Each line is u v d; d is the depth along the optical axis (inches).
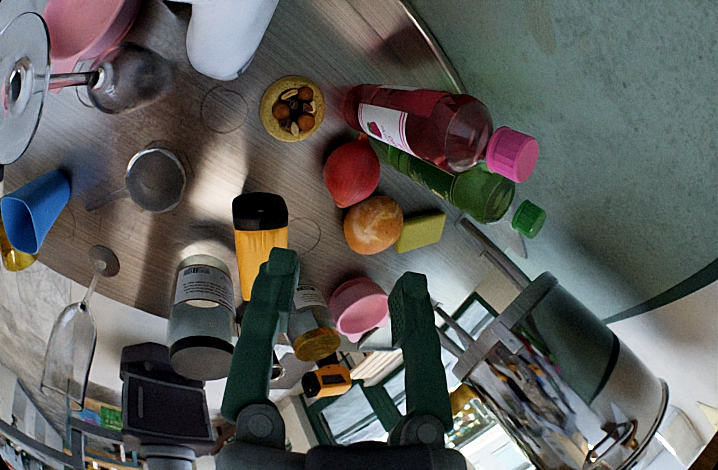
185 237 10.71
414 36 8.21
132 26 4.45
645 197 4.90
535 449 8.93
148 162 8.03
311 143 11.55
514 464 239.15
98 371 11.92
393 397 173.01
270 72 8.82
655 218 4.81
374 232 13.54
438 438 2.79
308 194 12.98
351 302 16.30
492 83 8.31
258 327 3.86
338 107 11.14
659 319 6.97
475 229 19.61
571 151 7.56
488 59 7.15
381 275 19.63
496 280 59.07
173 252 10.70
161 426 9.74
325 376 15.15
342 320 18.69
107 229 8.03
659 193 4.05
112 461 20.96
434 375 3.88
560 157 8.56
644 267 6.96
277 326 4.17
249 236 6.25
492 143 5.20
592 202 8.62
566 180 9.45
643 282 7.59
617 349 8.79
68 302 27.02
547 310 12.89
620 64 2.76
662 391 4.52
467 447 313.12
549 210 13.60
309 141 11.45
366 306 19.28
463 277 27.58
